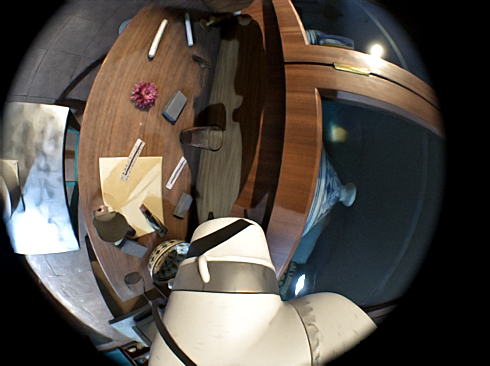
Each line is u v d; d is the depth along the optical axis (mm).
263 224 146
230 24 501
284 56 112
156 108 350
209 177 538
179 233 508
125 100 258
